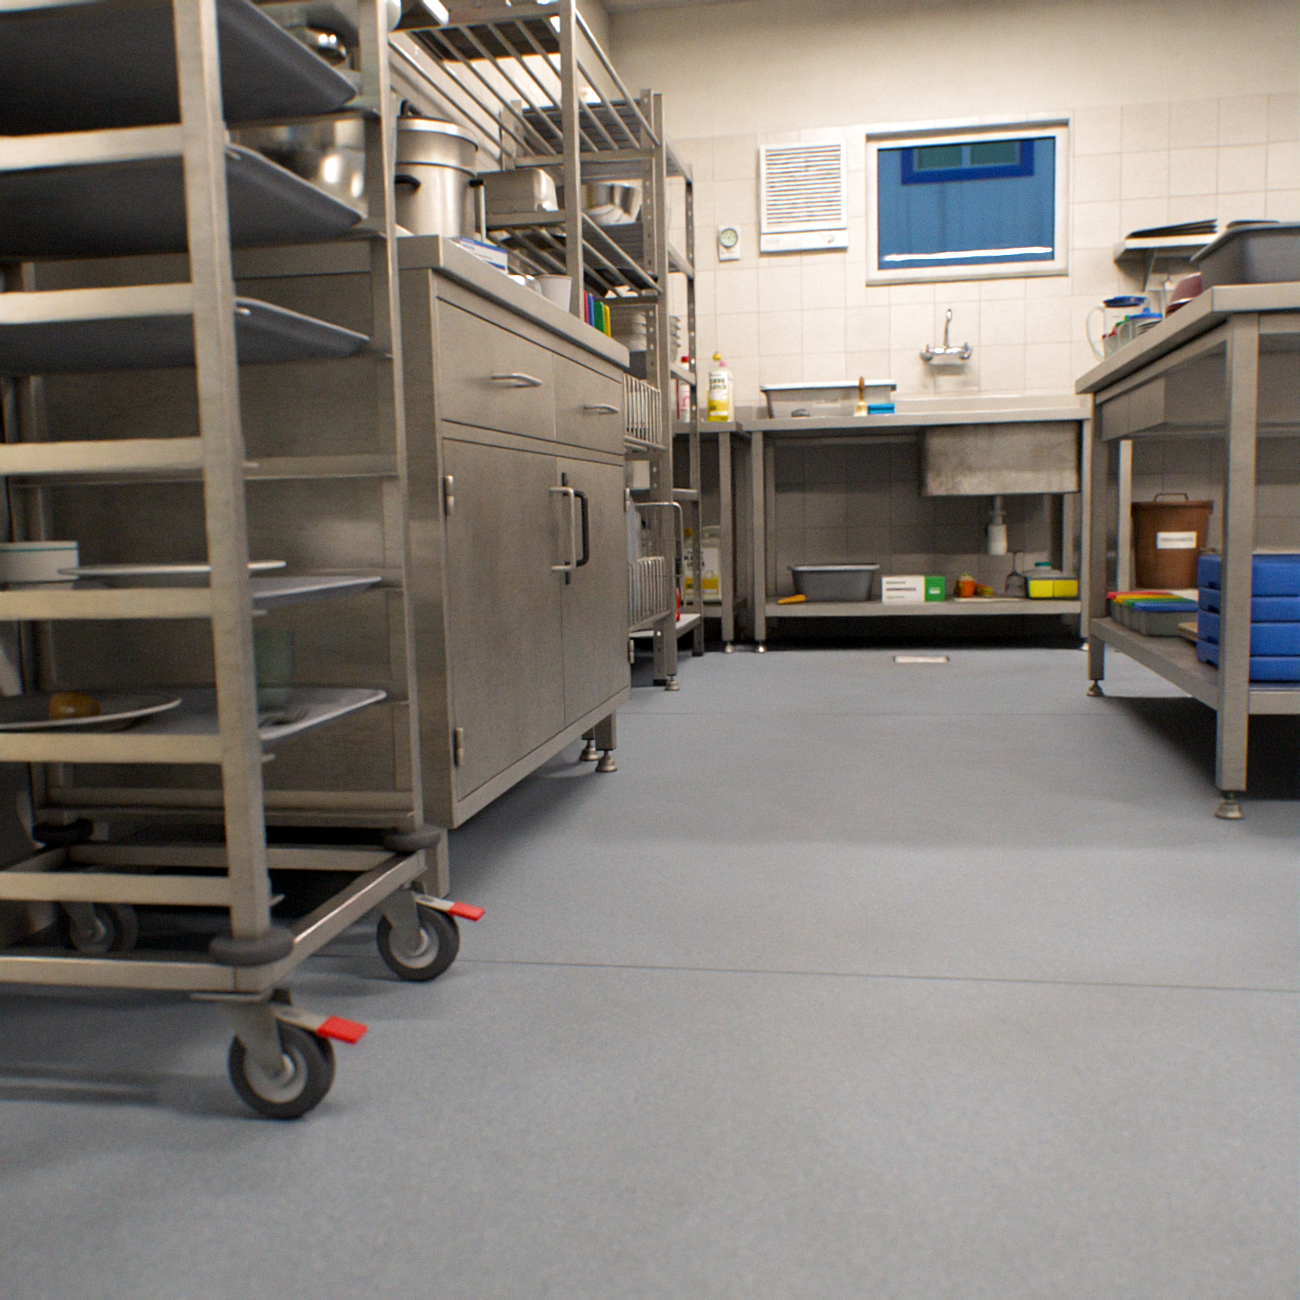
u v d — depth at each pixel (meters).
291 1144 1.159
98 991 1.553
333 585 1.340
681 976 1.554
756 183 5.471
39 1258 0.988
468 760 1.732
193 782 1.732
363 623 1.664
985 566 5.491
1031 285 5.329
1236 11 5.082
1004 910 1.776
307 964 1.629
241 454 1.136
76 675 1.743
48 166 1.141
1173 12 5.121
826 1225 1.006
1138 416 3.076
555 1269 0.956
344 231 1.480
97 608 1.180
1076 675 4.181
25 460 1.175
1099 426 3.627
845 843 2.153
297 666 1.687
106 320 1.160
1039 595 4.981
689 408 4.920
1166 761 2.765
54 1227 1.031
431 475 1.626
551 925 1.761
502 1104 1.227
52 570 1.451
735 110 5.451
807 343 5.511
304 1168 1.115
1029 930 1.690
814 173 5.386
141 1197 1.074
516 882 1.972
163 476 1.553
